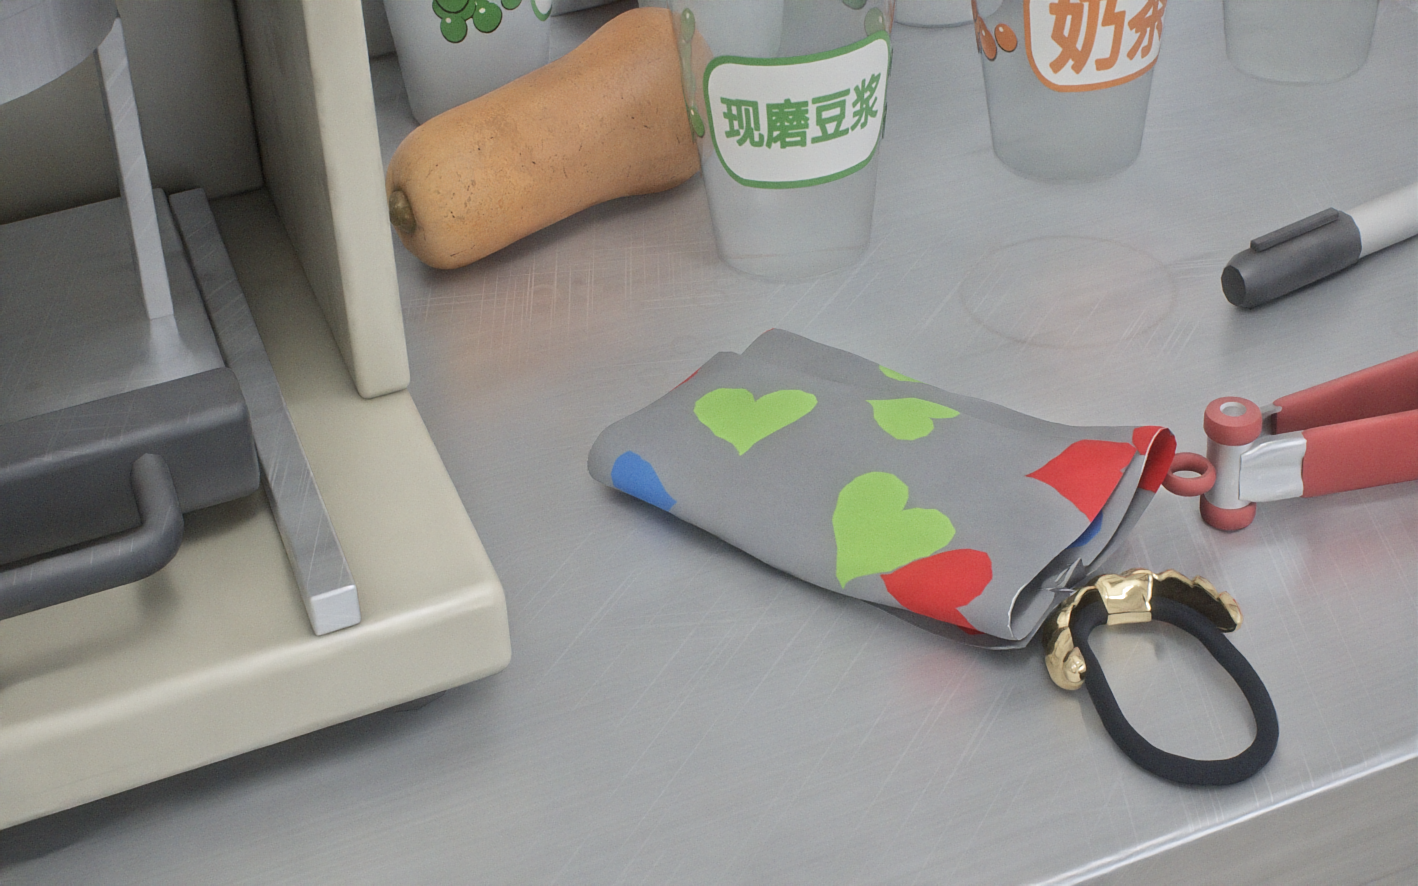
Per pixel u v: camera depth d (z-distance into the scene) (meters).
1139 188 0.785
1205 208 0.769
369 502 0.582
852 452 0.615
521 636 0.594
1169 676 0.560
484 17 0.837
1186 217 0.764
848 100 0.712
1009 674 0.565
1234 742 0.537
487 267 0.773
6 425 0.556
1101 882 0.508
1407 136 0.804
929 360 0.698
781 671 0.573
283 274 0.694
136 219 0.618
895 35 0.917
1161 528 0.613
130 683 0.525
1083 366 0.688
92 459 0.546
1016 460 0.604
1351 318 0.700
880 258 0.756
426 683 0.549
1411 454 0.607
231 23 0.720
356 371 0.621
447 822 0.534
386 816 0.538
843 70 0.705
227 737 0.534
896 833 0.519
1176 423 0.657
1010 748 0.541
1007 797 0.527
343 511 0.580
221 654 0.532
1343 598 0.581
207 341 0.618
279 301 0.680
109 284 0.651
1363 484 0.609
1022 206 0.781
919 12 0.917
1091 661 0.554
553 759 0.551
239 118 0.734
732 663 0.577
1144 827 0.515
